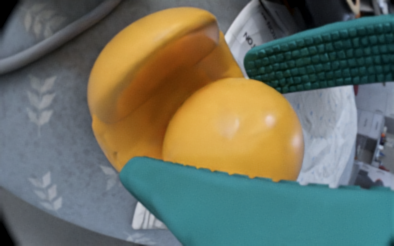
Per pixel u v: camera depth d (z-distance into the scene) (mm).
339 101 283
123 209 112
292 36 62
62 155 85
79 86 84
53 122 79
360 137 2543
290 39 62
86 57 83
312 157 249
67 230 222
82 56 81
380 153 2348
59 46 72
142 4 91
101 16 76
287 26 111
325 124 261
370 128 2414
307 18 97
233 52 130
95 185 99
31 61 62
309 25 101
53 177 83
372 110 2493
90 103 53
